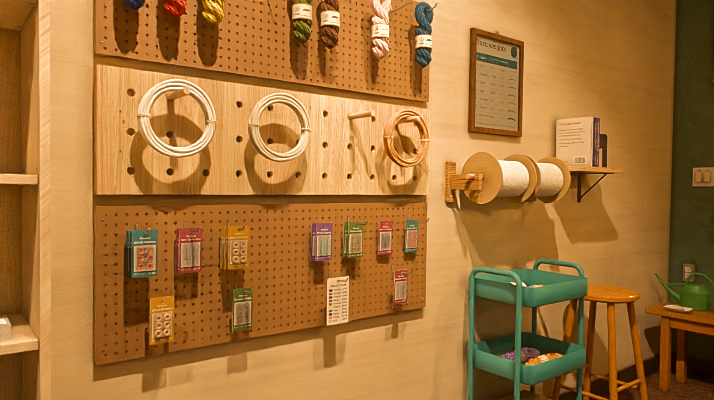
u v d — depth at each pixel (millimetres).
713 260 3216
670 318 2991
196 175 1494
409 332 2056
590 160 2451
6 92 1242
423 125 1911
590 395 2418
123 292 1398
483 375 2331
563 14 2620
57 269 1326
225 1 1544
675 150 3378
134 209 1408
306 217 1731
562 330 2696
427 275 2106
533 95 2492
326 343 1823
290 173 1676
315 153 1730
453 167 2155
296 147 1603
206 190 1513
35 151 1077
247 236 1526
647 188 3205
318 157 1738
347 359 1879
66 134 1330
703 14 3249
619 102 2974
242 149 1576
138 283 1420
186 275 1498
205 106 1425
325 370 1824
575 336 2771
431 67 2087
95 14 1344
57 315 1329
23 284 1245
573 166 2402
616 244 3000
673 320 2979
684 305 3065
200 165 1500
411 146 1984
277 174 1649
